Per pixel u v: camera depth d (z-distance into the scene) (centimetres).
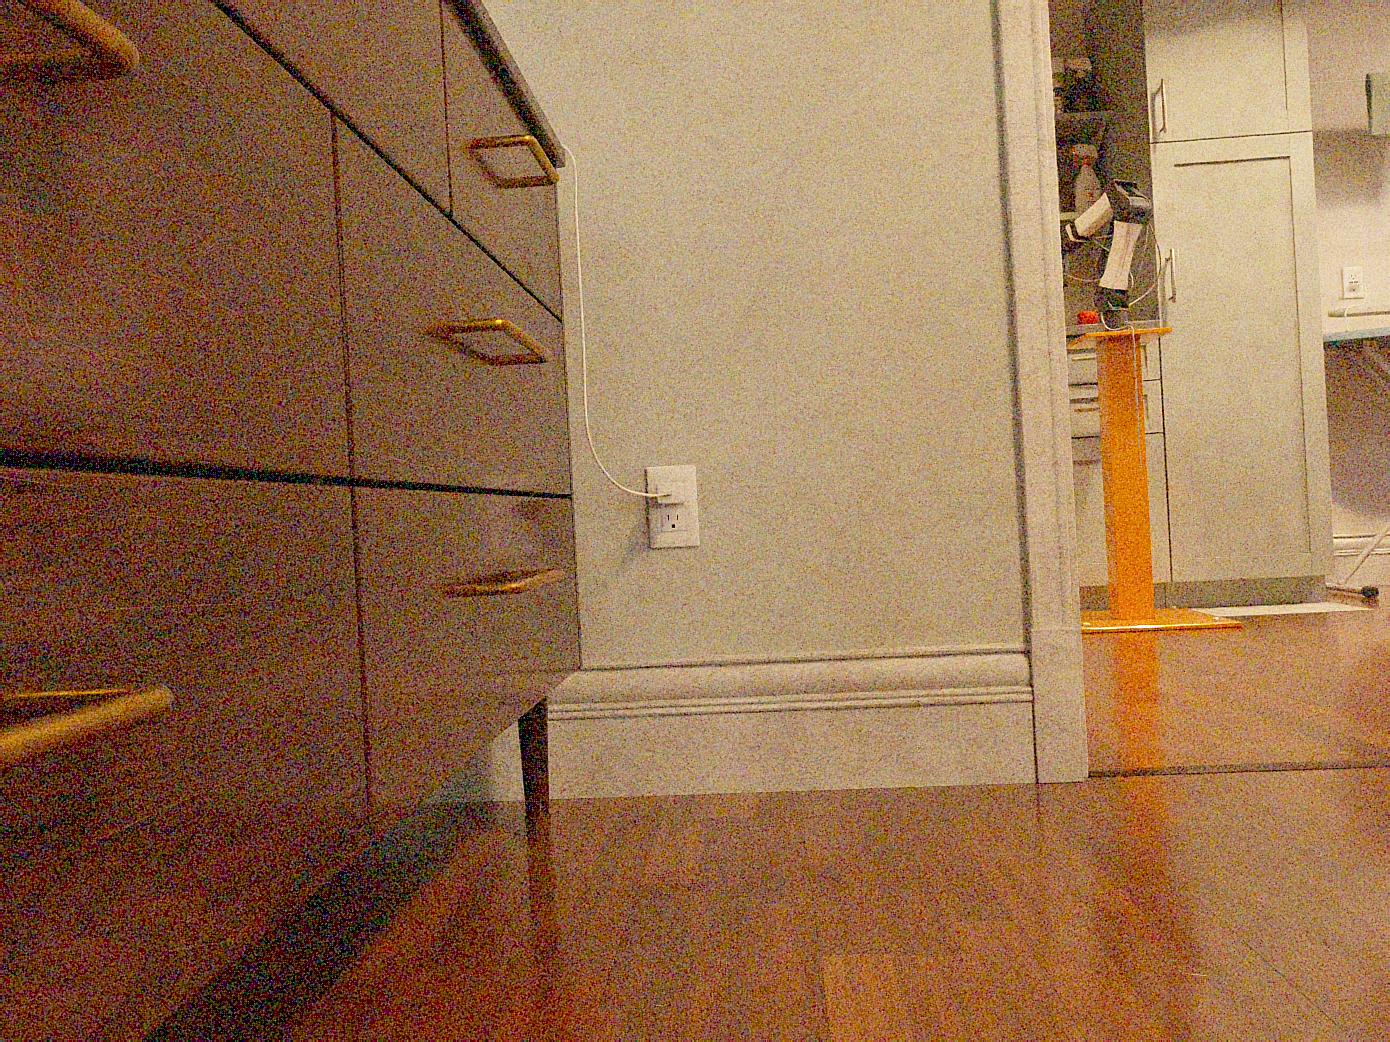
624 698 152.1
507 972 94.4
